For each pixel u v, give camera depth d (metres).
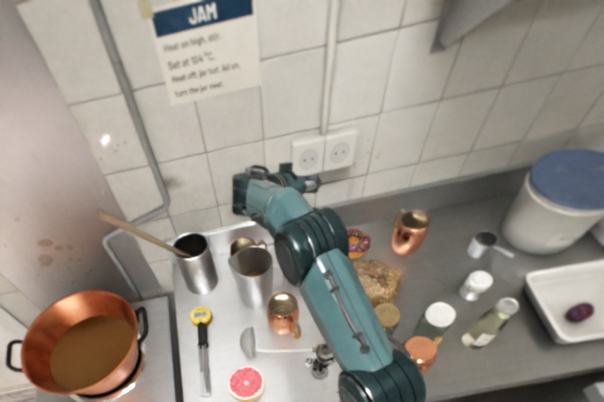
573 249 0.975
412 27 0.692
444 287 0.976
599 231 0.962
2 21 0.598
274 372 0.933
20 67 0.655
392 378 0.443
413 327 0.937
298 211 0.468
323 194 1.009
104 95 0.716
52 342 1.137
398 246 1.009
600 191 0.836
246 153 0.868
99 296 1.116
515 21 0.708
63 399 1.143
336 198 1.028
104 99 0.722
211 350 0.985
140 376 1.137
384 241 1.069
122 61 0.671
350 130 0.833
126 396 1.118
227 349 0.980
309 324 0.980
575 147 0.995
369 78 0.760
